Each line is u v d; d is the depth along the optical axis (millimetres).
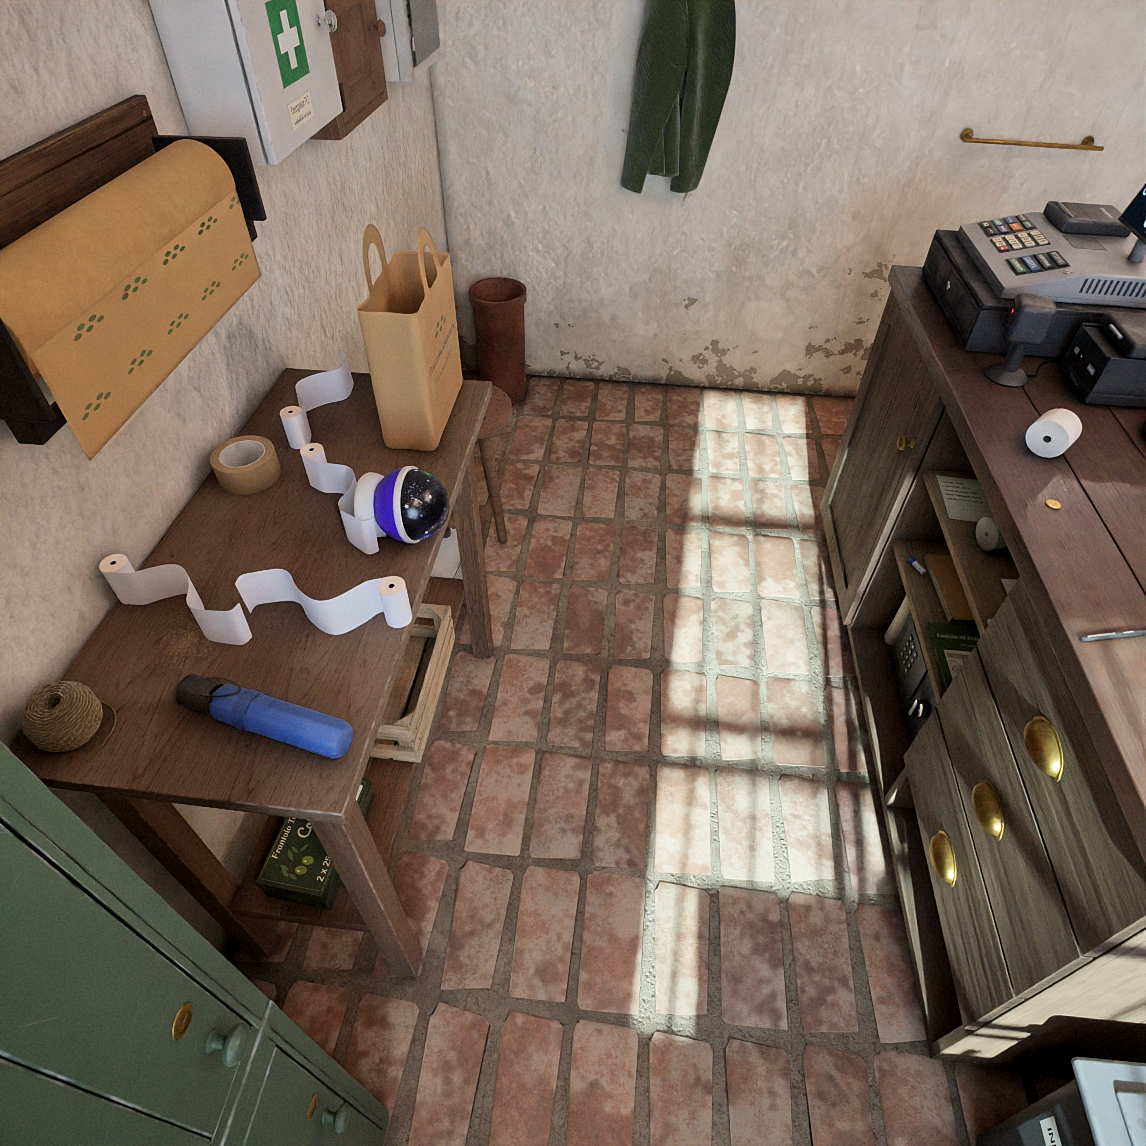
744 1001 1501
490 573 2358
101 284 837
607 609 2256
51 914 445
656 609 2258
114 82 1021
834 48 2252
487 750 1905
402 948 1392
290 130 1254
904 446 1650
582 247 2781
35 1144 443
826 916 1621
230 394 1400
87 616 1067
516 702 2011
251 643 1062
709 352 3032
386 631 1081
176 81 1143
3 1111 416
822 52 2263
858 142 2428
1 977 409
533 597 2284
